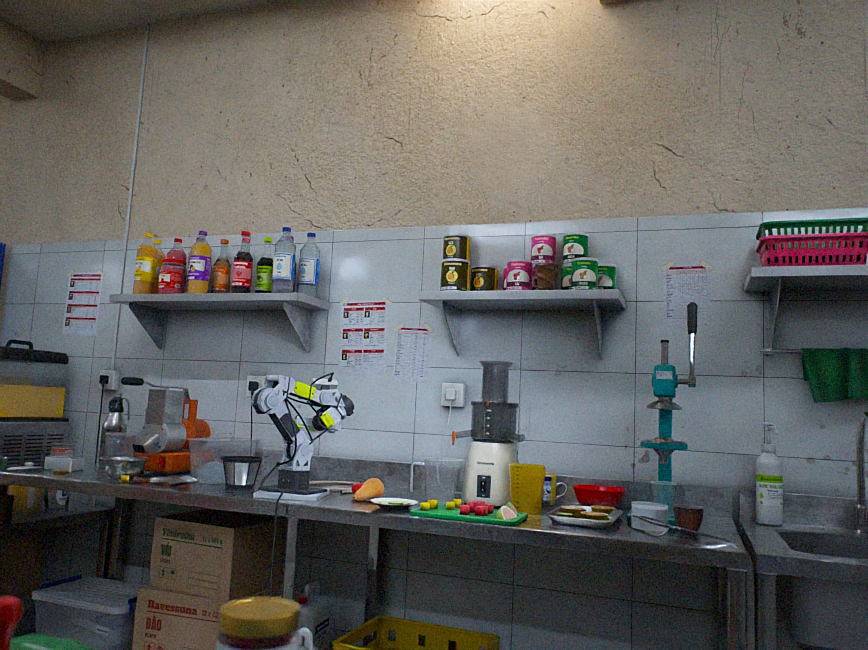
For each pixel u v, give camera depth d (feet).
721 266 7.806
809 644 5.480
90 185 11.178
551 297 7.591
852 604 5.410
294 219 9.798
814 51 7.781
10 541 9.633
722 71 8.090
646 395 7.898
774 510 6.953
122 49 11.326
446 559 8.428
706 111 8.092
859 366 7.009
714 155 7.999
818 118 7.678
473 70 9.163
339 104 9.793
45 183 11.520
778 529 6.733
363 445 8.987
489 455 7.327
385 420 8.929
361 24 9.842
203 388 9.930
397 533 8.679
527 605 8.040
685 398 7.755
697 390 7.724
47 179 11.517
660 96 8.294
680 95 8.216
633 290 8.096
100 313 10.748
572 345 8.251
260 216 9.998
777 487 6.981
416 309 8.983
